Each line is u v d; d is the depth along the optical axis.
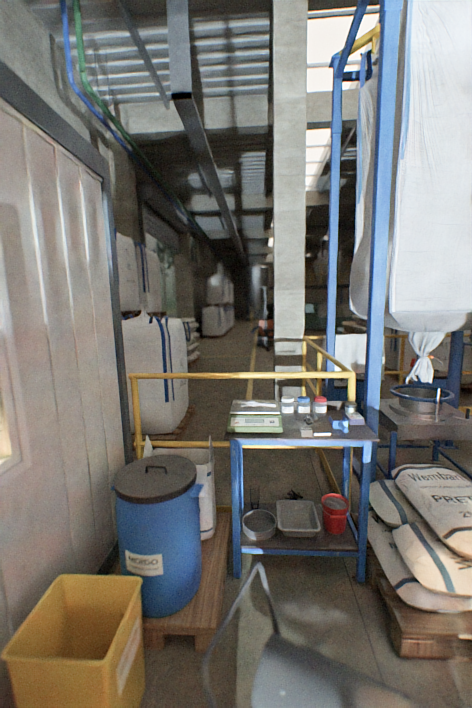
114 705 1.032
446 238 2.035
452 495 1.654
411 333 2.603
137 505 1.372
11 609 1.162
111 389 1.984
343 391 3.614
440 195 2.117
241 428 1.696
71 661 0.974
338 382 3.758
